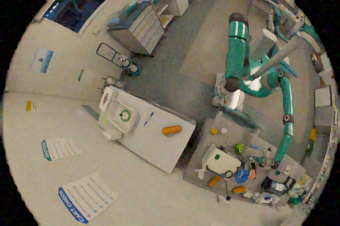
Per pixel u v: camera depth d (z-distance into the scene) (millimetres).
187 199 554
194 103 1690
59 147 380
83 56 1010
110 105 794
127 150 842
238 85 347
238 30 228
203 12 1586
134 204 381
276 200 444
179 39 1744
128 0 920
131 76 1997
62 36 502
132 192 453
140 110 818
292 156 1082
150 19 1156
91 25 791
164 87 1816
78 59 958
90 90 1445
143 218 318
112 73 1739
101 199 307
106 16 881
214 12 1516
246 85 654
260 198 542
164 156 769
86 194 278
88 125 841
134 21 919
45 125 392
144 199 441
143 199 439
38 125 322
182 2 1362
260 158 512
